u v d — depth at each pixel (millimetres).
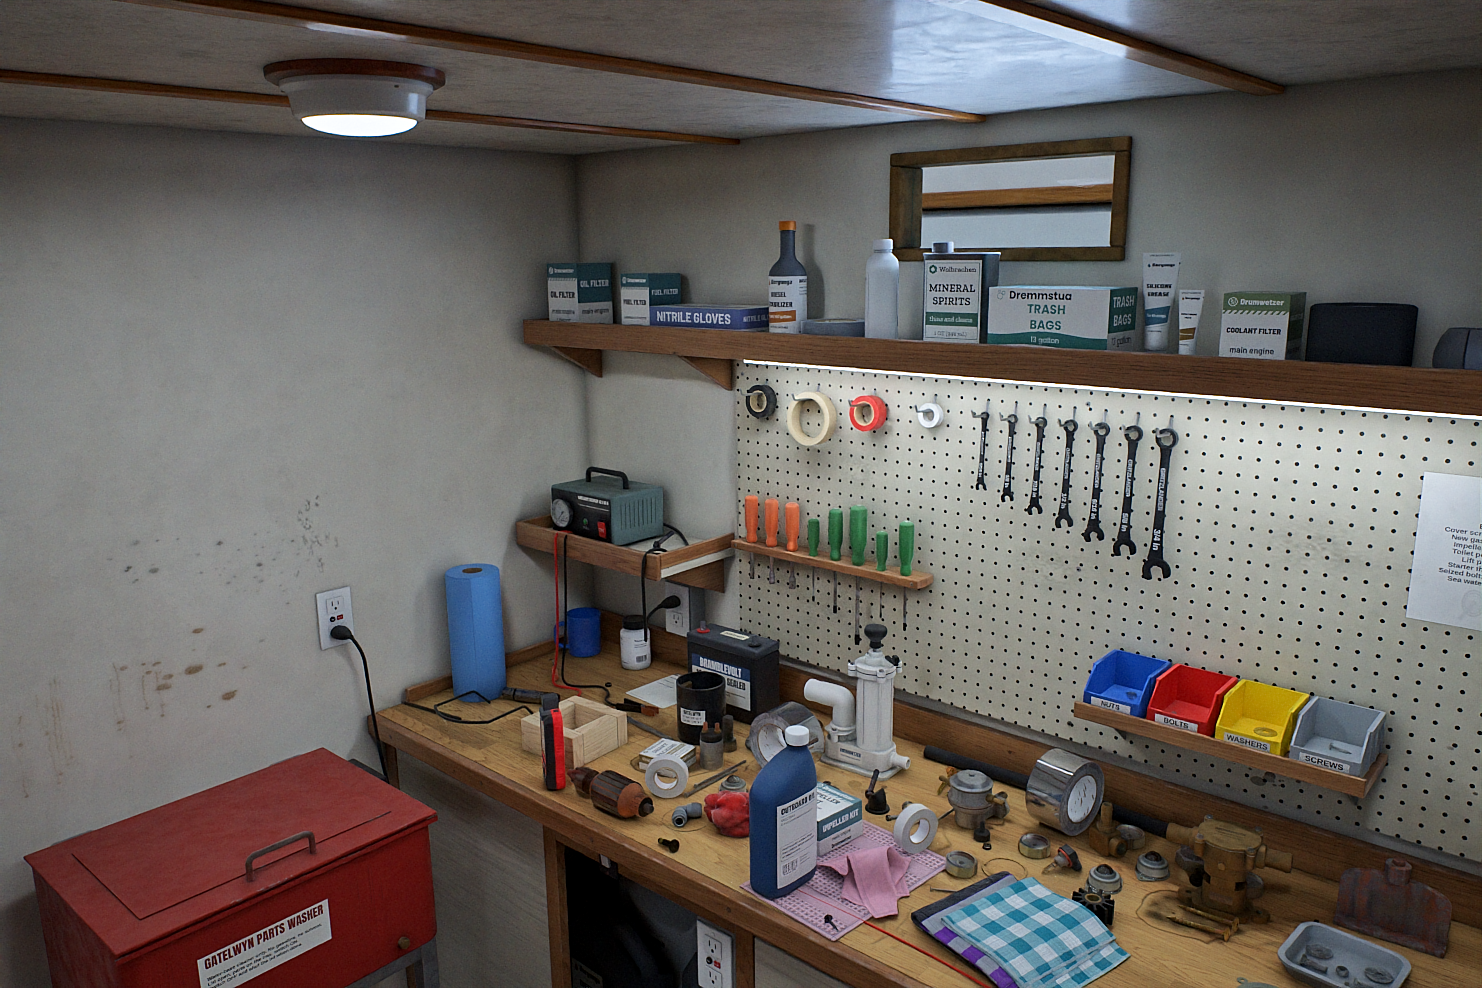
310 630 2114
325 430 2081
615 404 2490
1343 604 1529
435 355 2238
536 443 2465
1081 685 1817
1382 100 1415
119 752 1879
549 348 2455
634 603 2568
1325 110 1459
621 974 2303
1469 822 1473
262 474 2001
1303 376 1367
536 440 2464
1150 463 1675
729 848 1718
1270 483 1565
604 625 2626
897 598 2034
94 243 1744
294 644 2093
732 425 2264
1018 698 1900
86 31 1016
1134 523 1708
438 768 2075
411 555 2261
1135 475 1693
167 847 1742
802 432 2091
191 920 1555
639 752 2049
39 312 1700
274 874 1667
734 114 1723
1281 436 1544
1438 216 1397
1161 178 1614
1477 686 1439
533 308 2407
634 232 2354
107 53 1128
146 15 951
